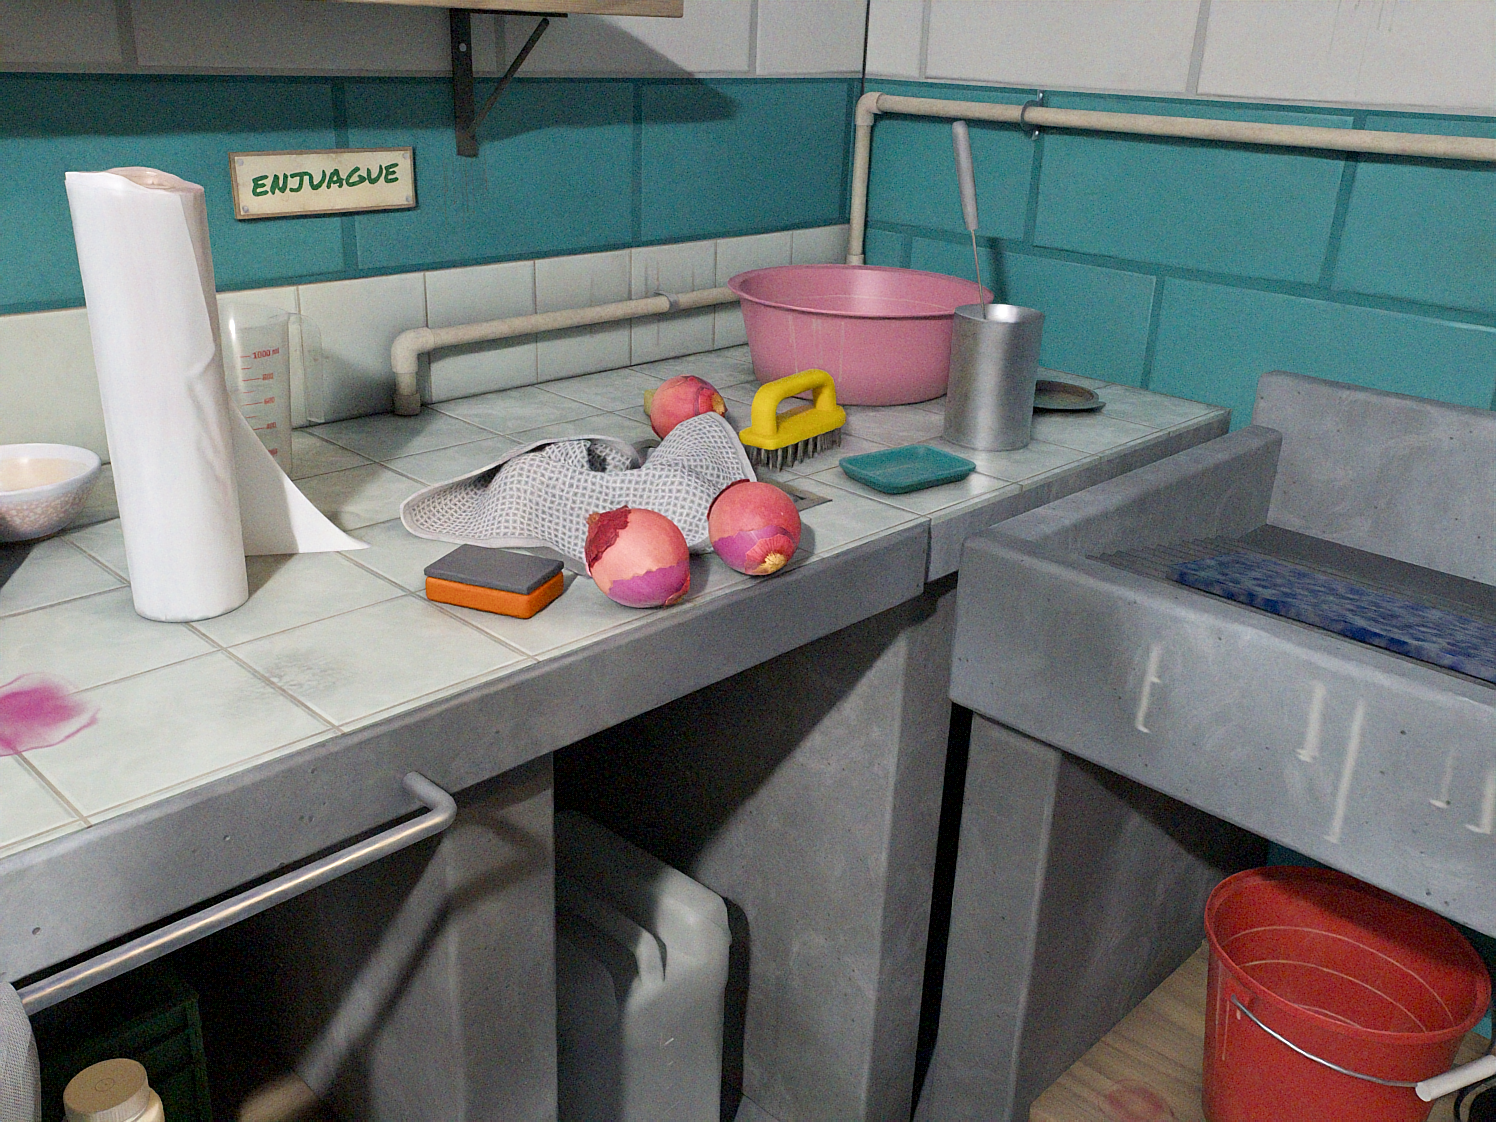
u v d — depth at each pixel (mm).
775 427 1337
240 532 988
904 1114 1615
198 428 925
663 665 1006
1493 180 1389
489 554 1035
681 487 1158
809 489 1296
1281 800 1039
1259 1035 1267
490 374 1576
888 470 1351
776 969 1589
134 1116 1030
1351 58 1454
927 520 1228
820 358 1560
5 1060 651
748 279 1710
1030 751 1245
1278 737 1028
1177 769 1098
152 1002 1176
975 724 1284
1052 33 1689
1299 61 1491
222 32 1261
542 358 1624
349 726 836
